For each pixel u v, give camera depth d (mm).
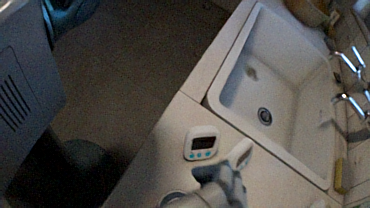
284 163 437
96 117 1257
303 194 407
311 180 426
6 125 185
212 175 171
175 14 1957
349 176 437
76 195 880
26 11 145
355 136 521
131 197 317
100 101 1316
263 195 382
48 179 726
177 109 422
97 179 959
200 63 499
